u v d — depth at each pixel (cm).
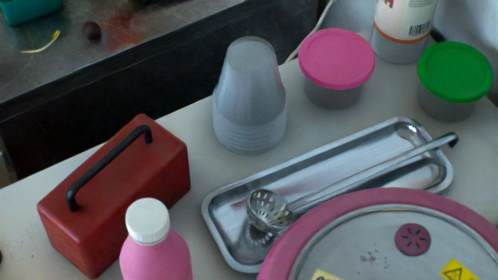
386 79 113.4
